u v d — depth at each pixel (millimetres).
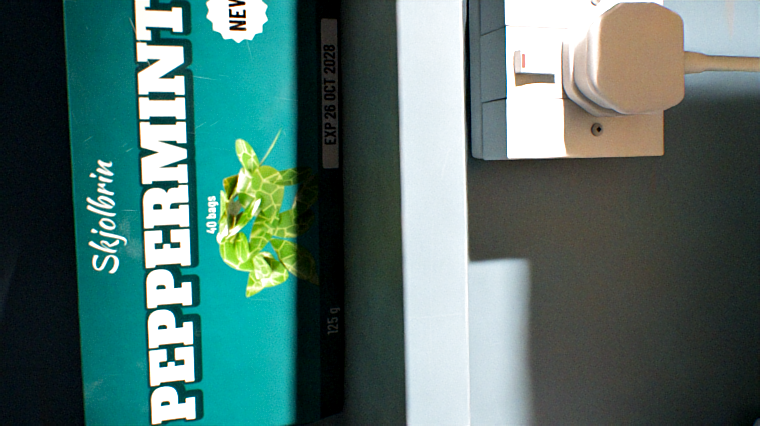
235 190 207
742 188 410
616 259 383
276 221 213
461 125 176
